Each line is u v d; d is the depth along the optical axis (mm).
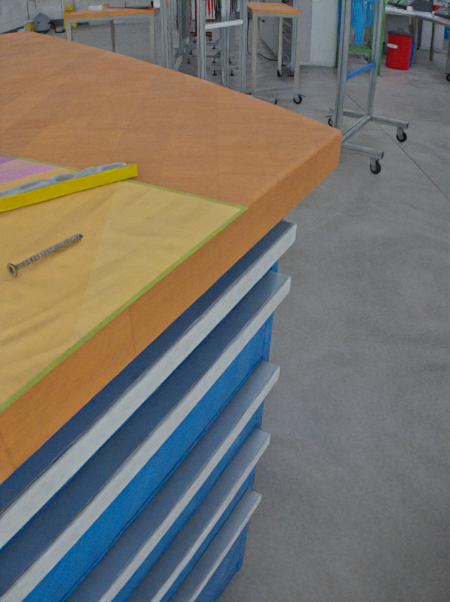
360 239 2055
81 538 348
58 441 265
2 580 252
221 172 359
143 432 345
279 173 357
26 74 748
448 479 1096
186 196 324
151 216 301
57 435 269
